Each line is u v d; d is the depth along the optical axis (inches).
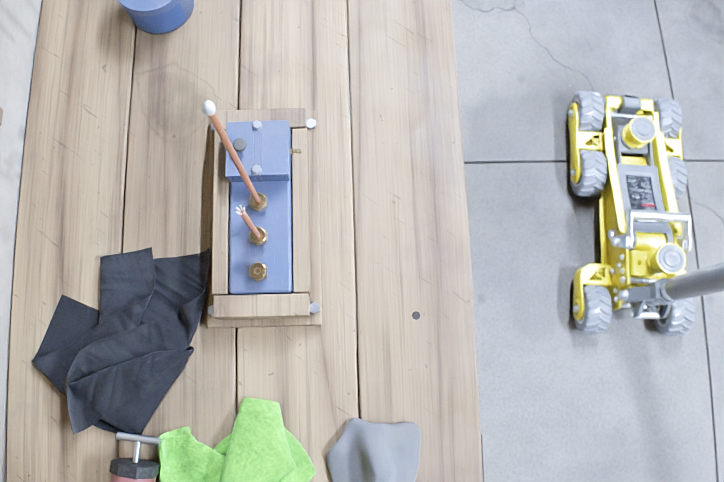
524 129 70.44
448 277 32.73
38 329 31.81
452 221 33.32
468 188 68.95
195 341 31.86
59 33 35.19
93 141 33.89
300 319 31.55
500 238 67.90
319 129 34.21
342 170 33.77
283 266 30.63
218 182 31.49
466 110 70.76
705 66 72.61
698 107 71.49
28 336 31.73
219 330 32.00
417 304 32.43
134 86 34.57
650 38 73.17
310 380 31.58
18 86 33.42
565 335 65.94
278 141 30.73
